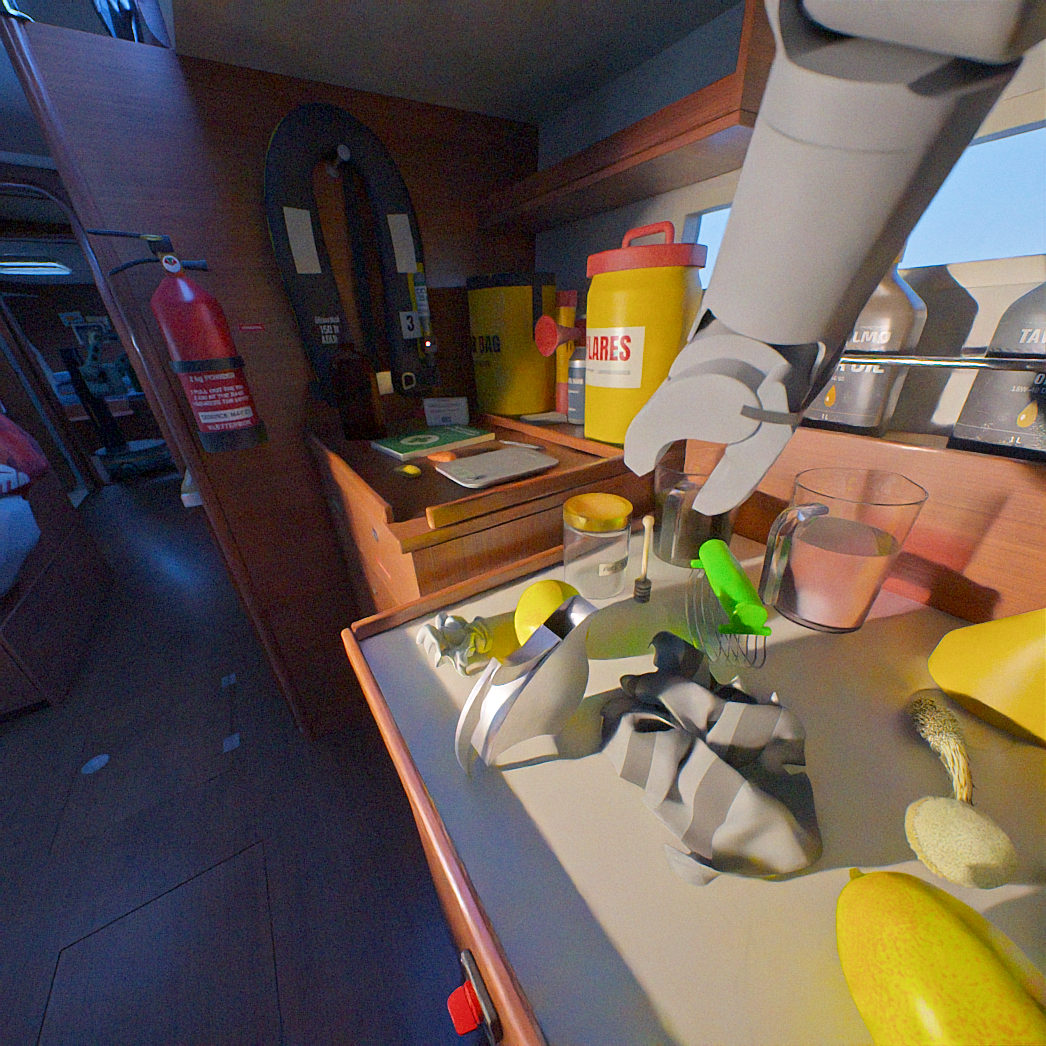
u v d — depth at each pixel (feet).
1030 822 0.908
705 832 0.914
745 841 0.846
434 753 1.130
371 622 1.545
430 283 3.456
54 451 11.970
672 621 1.559
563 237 3.514
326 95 2.717
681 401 0.729
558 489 1.944
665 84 2.556
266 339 3.013
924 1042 0.533
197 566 8.076
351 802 3.881
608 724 1.164
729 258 0.569
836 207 0.451
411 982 2.795
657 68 2.576
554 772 1.065
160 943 3.047
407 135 3.017
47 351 18.421
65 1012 2.757
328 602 3.999
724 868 0.820
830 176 0.434
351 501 2.492
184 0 1.958
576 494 2.018
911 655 1.349
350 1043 2.570
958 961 0.552
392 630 1.599
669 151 1.996
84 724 4.847
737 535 2.119
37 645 5.091
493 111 3.186
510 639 1.518
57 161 2.255
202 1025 2.672
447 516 1.680
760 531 2.010
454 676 1.373
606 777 1.046
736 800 0.874
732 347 0.647
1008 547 1.335
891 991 0.575
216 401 2.683
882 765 1.036
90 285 18.389
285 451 3.338
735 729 0.979
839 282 0.514
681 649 1.194
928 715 1.064
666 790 0.948
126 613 6.796
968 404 1.564
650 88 2.639
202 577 7.693
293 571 3.716
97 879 3.433
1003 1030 0.502
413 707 1.270
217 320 2.582
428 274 3.423
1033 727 1.053
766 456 0.706
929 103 0.374
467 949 1.627
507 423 3.146
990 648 1.144
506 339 3.177
